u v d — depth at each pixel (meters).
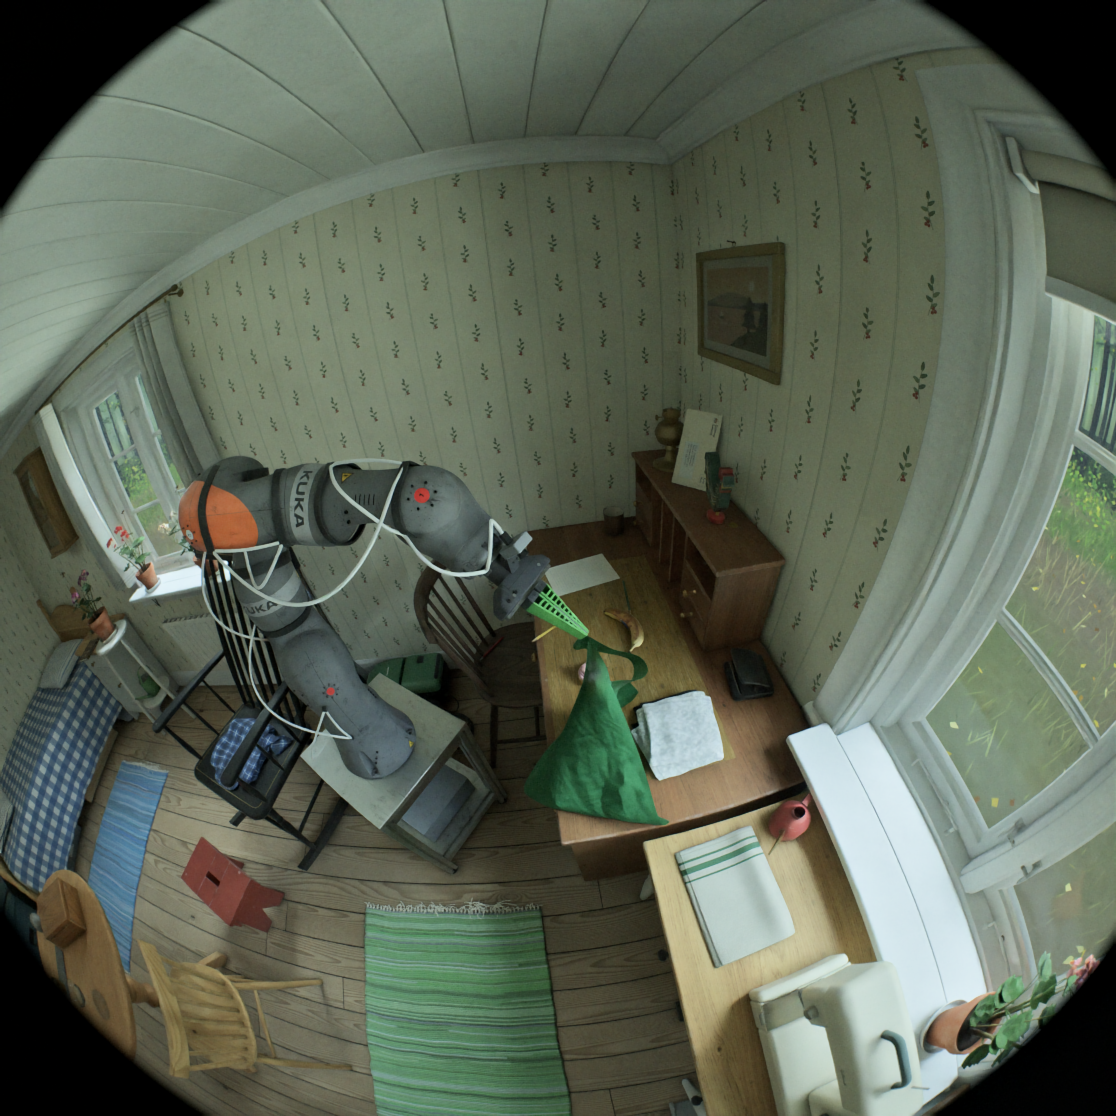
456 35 0.220
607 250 1.019
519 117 0.586
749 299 0.759
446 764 1.402
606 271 1.061
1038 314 0.192
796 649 0.869
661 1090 0.421
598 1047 0.602
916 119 0.146
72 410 0.831
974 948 0.202
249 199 0.569
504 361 1.200
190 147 0.209
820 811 0.575
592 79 0.418
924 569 0.455
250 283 0.856
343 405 1.189
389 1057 0.500
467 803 1.269
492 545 0.586
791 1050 0.213
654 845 0.642
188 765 1.404
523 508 1.527
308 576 1.561
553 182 0.866
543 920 1.016
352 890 1.063
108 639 1.189
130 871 0.758
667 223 0.972
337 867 1.134
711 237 0.823
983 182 0.128
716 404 1.090
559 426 1.358
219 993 0.319
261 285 0.874
